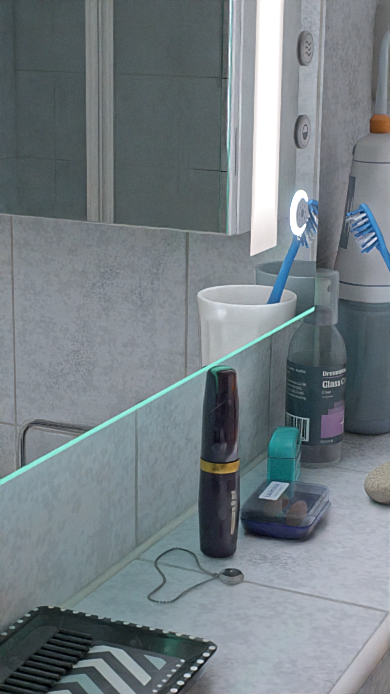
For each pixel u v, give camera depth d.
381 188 0.933
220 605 0.692
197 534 0.784
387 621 0.676
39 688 0.583
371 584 0.720
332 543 0.774
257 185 0.753
